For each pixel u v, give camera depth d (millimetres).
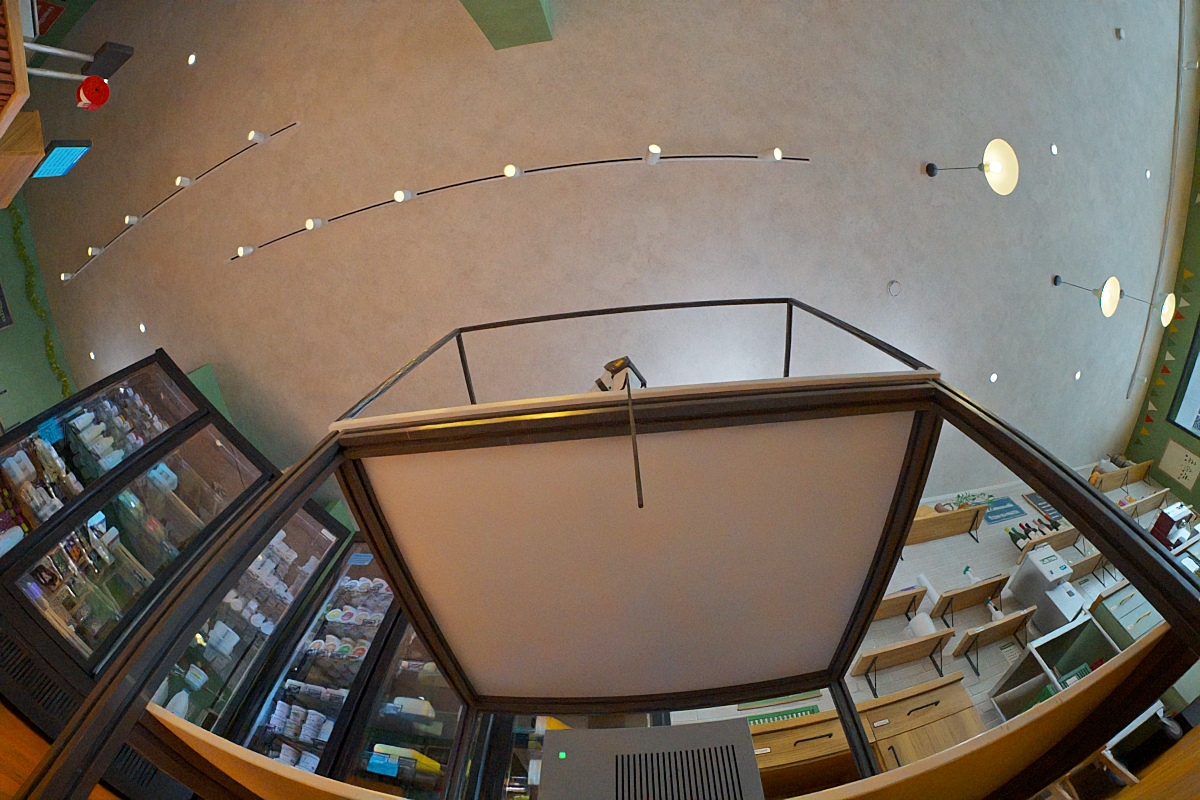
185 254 2256
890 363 2658
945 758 205
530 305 2559
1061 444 2930
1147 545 232
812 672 1192
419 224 2308
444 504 878
